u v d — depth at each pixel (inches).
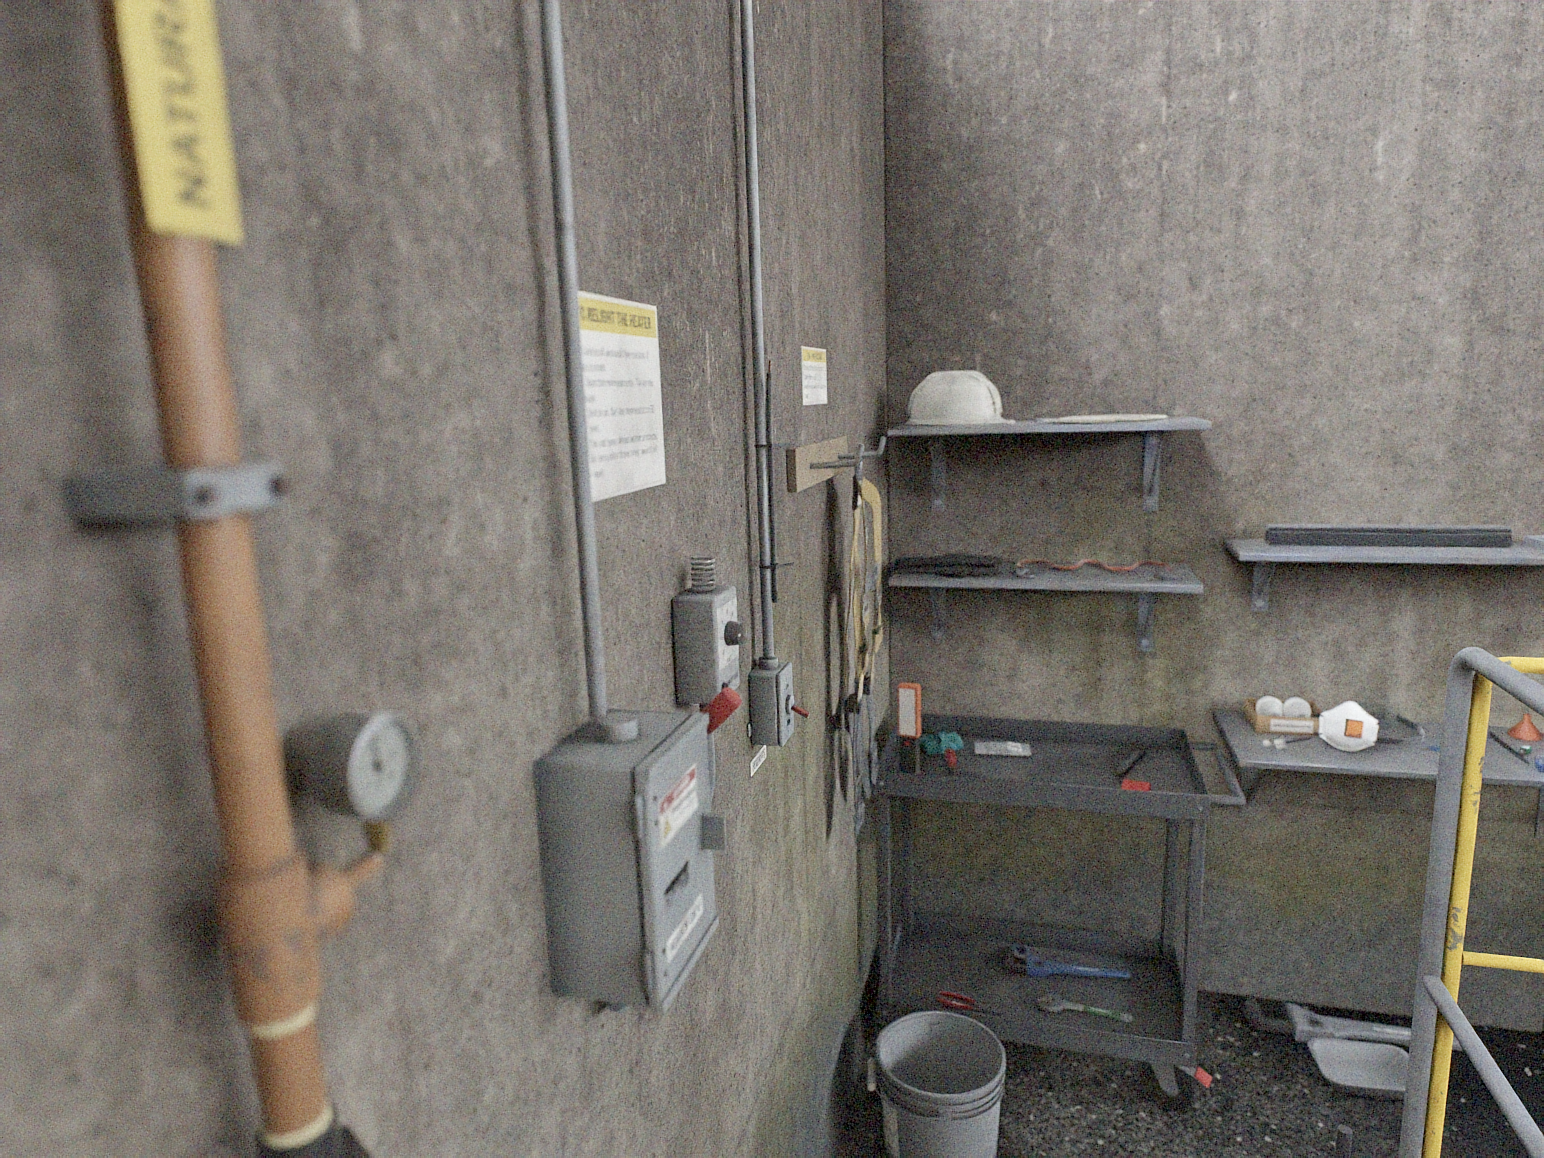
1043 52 99.43
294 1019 20.51
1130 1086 98.75
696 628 47.84
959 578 100.94
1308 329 97.73
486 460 32.05
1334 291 96.49
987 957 111.09
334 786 22.41
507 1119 34.16
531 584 35.02
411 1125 28.90
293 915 20.13
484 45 31.46
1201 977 113.29
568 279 34.43
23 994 17.76
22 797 17.67
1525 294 92.29
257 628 19.35
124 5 16.24
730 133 55.48
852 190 89.45
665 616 47.45
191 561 18.45
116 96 16.94
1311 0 92.44
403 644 28.09
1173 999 102.47
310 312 24.30
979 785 92.78
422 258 28.58
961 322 106.63
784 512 68.56
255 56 22.47
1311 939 109.07
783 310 67.23
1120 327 102.39
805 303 73.21
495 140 32.19
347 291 25.56
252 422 22.60
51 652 18.13
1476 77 90.14
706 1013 54.53
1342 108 93.41
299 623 24.15
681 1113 50.99
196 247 17.75
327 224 24.81
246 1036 22.80
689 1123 52.20
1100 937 111.02
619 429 41.62
